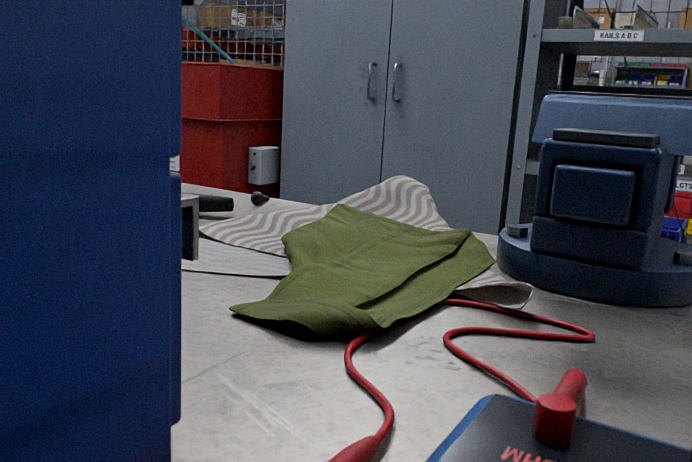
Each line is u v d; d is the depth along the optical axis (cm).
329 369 26.8
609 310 36.6
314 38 193.7
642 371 28.4
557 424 14.8
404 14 177.0
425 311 34.6
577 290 38.3
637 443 15.4
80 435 14.0
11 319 12.1
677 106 38.9
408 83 179.7
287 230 48.7
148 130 14.3
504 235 44.6
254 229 48.5
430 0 172.4
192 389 24.3
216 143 193.8
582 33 154.0
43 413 13.1
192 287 36.5
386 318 31.0
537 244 39.6
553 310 36.0
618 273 37.2
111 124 13.4
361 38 185.3
